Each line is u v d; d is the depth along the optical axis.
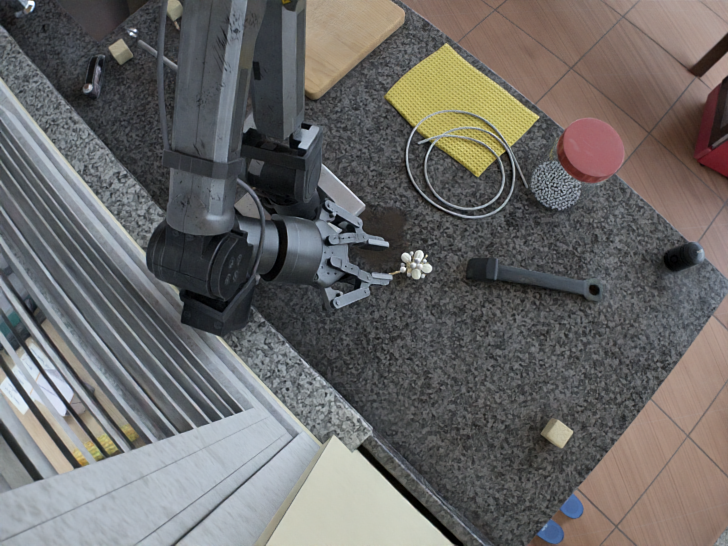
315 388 0.513
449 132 0.676
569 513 1.372
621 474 1.405
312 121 0.688
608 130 0.533
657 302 0.621
